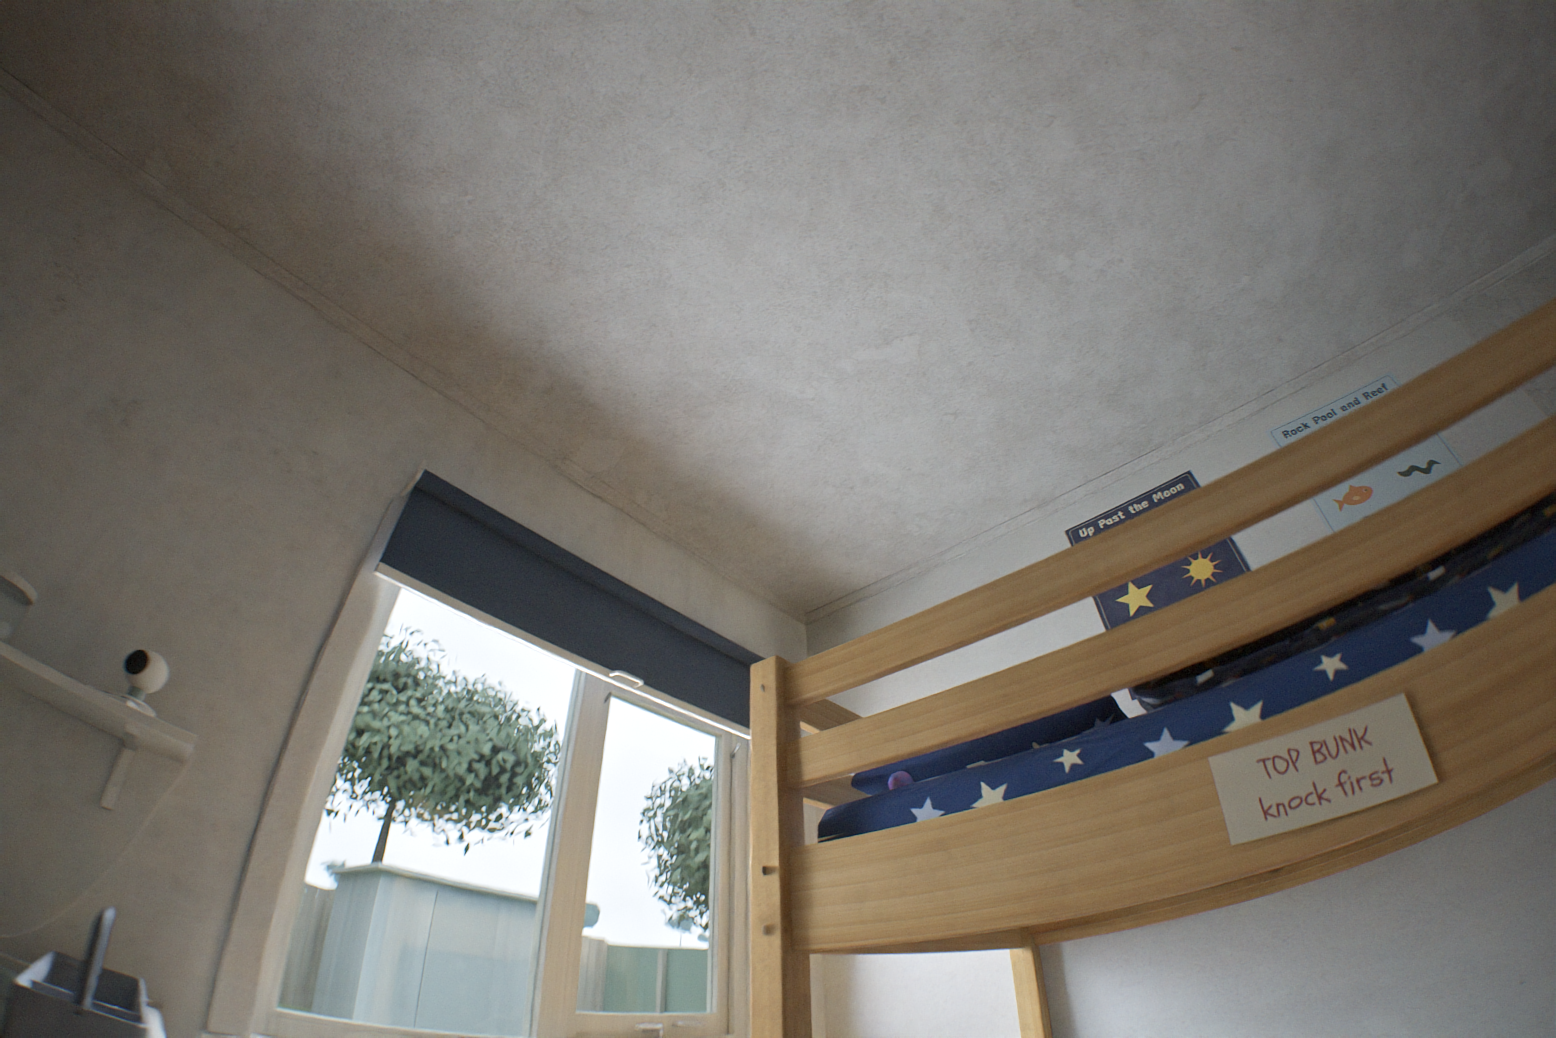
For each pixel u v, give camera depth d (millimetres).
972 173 1136
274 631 972
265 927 740
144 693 699
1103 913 1199
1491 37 661
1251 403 1568
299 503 1104
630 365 1504
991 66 969
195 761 778
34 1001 253
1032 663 717
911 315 1402
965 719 741
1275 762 485
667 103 1032
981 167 1125
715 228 1235
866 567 2178
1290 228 1154
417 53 913
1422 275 1182
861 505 1922
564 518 1677
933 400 1600
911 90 1013
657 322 1411
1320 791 444
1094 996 1164
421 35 888
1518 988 566
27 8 581
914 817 748
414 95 974
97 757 656
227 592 928
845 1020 1509
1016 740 834
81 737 646
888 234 1246
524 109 1022
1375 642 484
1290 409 1495
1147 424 1654
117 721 634
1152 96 977
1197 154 1056
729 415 1636
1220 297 1320
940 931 623
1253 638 566
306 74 903
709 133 1080
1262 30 831
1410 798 384
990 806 664
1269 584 566
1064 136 1062
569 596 1518
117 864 615
